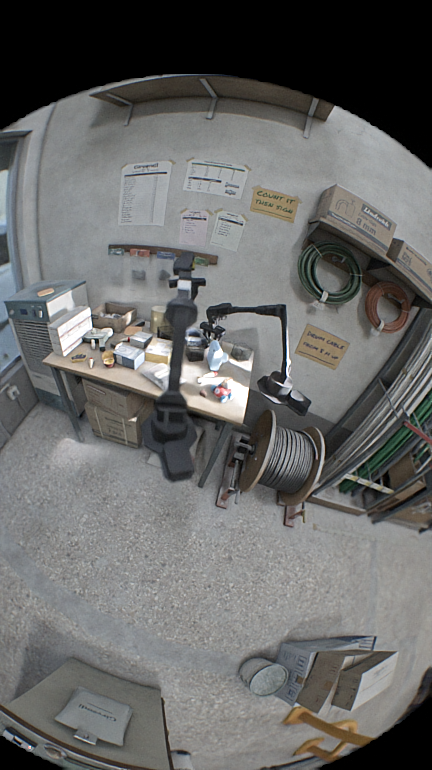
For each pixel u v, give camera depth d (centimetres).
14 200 49.4
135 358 95.7
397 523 150.7
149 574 113.7
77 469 145.7
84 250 97.9
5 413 135.8
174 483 152.5
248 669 73.2
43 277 116.3
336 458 141.6
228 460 166.8
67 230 85.6
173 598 106.8
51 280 109.7
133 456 159.9
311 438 126.5
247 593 112.8
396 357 87.5
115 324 113.5
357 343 97.7
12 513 114.7
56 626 79.7
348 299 75.9
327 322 97.3
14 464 136.0
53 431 160.1
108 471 149.4
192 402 92.5
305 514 120.1
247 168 46.0
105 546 119.0
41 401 169.6
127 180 58.9
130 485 146.3
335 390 127.4
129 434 150.6
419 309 60.4
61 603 90.2
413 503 108.2
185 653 85.2
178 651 85.6
